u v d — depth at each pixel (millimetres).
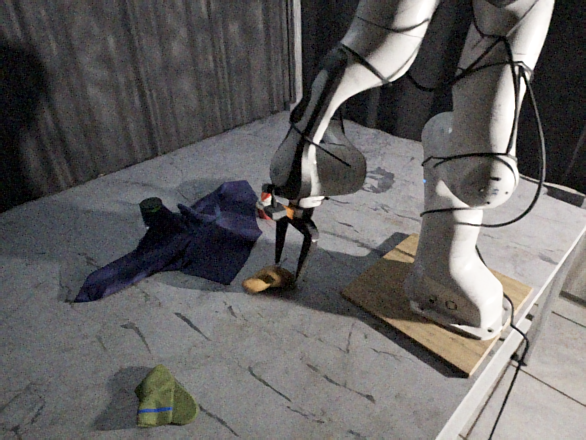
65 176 1392
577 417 1468
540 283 971
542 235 1123
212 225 1106
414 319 873
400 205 1264
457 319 858
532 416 1475
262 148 1632
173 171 1488
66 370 804
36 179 1329
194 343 850
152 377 770
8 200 1295
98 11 1277
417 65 1512
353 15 1625
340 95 636
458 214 787
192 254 1053
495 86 642
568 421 1457
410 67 1531
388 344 836
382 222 1191
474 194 666
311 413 719
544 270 1007
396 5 579
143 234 1171
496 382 1589
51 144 1318
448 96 1483
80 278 1024
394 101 1638
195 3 1493
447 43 1414
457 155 682
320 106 640
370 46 608
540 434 1422
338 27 1689
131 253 1083
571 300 1907
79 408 738
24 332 885
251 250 1099
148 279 1014
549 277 987
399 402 732
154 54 1446
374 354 817
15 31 1154
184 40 1508
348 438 682
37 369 807
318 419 710
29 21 1163
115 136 1462
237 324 889
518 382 1587
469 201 680
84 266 1061
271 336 860
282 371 790
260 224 1198
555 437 1412
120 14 1331
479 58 626
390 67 626
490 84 643
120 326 892
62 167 1375
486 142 659
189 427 704
